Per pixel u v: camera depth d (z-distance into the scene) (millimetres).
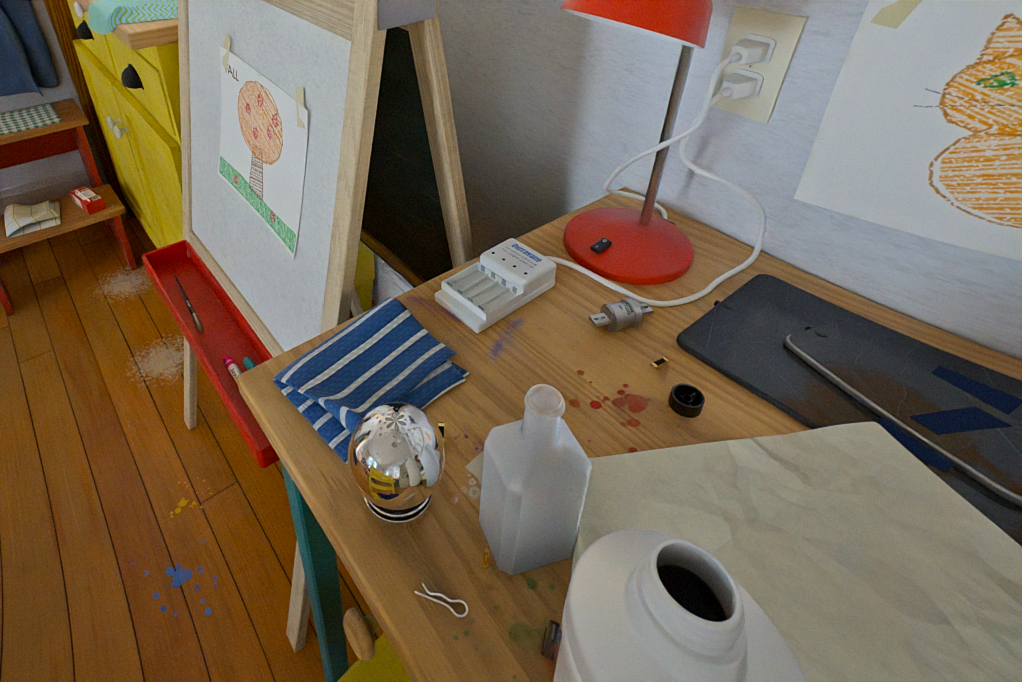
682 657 232
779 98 673
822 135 651
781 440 523
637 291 687
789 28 639
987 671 421
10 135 1752
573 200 977
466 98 1113
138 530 1243
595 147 904
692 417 542
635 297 667
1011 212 575
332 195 724
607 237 735
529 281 657
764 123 695
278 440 537
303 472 510
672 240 734
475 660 398
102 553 1210
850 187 647
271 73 805
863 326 624
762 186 721
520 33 952
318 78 706
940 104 578
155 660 1064
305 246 805
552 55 913
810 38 632
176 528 1243
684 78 650
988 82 557
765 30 657
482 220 1199
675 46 750
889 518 477
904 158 607
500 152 1084
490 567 443
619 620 251
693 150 777
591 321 630
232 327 1053
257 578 1157
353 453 443
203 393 1527
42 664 1082
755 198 659
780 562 446
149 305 1813
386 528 469
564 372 591
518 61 975
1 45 1827
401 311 629
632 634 247
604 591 261
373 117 643
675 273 696
